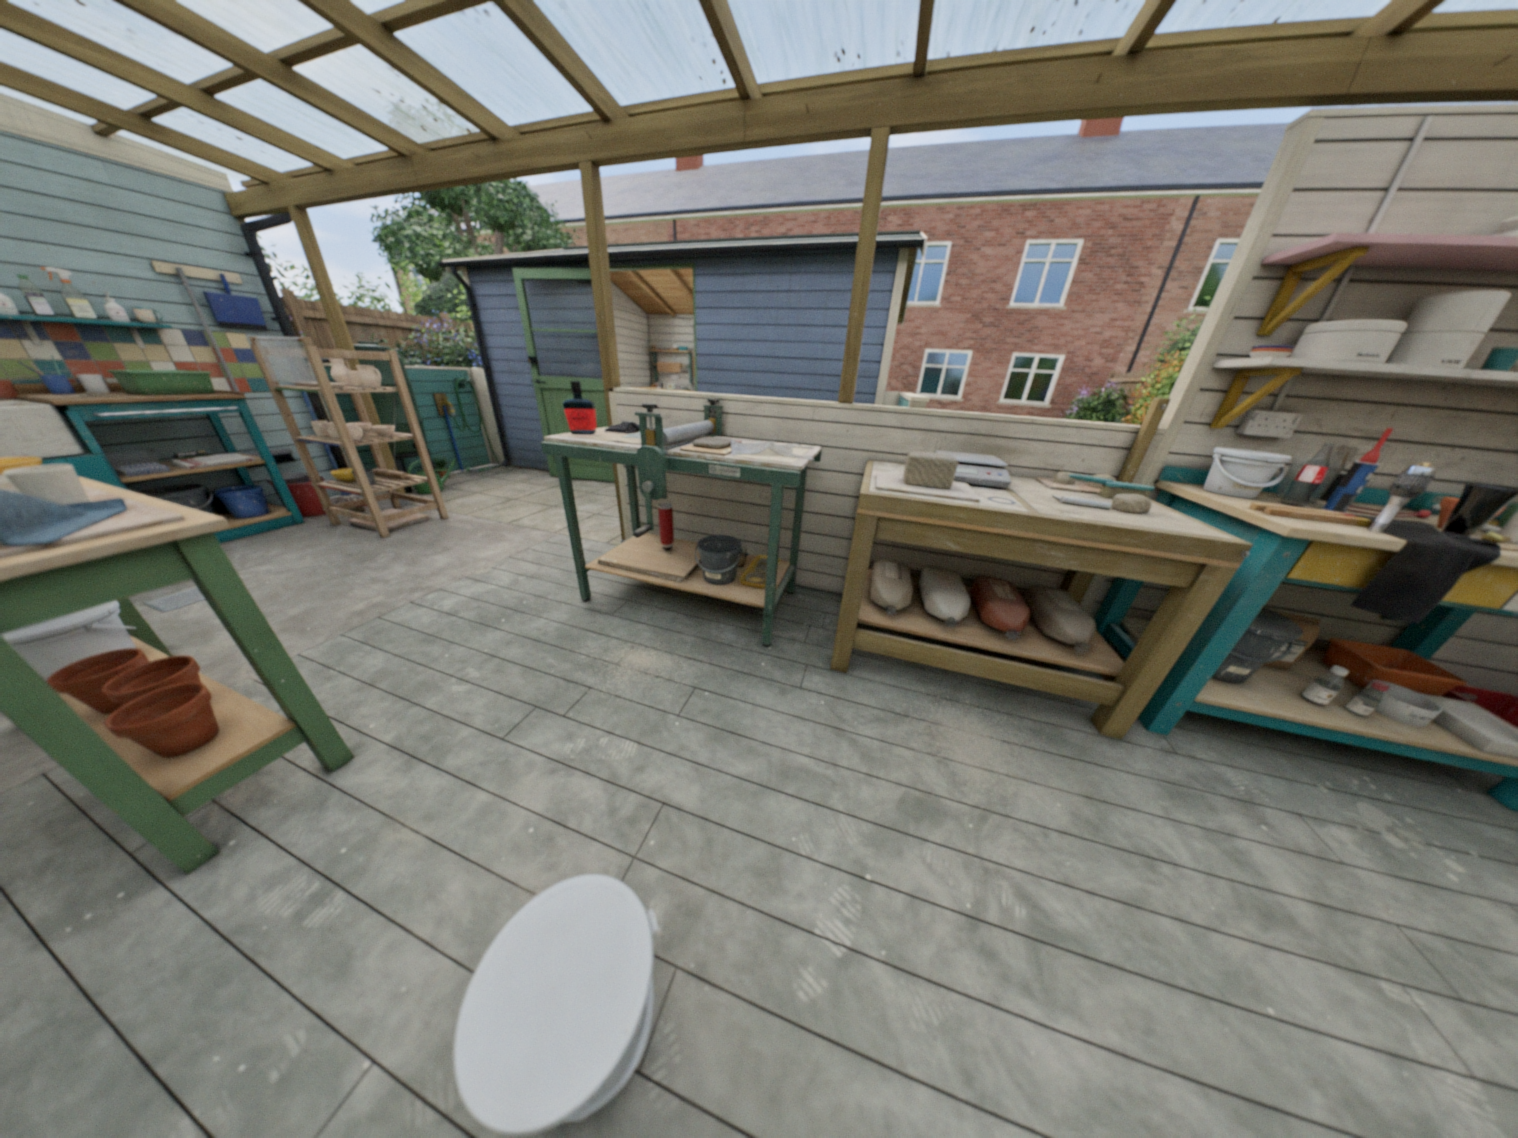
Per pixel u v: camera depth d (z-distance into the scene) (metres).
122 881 0.801
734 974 0.751
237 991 0.673
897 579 1.629
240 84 1.594
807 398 3.201
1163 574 1.097
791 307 2.964
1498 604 0.928
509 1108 0.455
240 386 2.617
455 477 3.979
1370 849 0.997
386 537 2.545
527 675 1.474
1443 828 1.049
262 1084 0.582
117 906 0.761
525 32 1.213
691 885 0.887
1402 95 0.983
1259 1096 0.616
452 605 1.871
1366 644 1.411
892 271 2.683
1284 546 1.030
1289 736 1.360
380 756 1.130
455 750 1.166
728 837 0.987
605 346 2.004
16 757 1.023
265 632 0.898
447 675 1.448
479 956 0.751
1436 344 1.026
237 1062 0.599
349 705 1.290
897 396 2.989
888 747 1.263
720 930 0.814
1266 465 1.205
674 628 1.803
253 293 2.598
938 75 1.250
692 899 0.862
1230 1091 0.622
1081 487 1.457
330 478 3.178
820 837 0.998
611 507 3.366
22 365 1.865
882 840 0.998
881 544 1.980
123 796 0.727
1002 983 0.753
